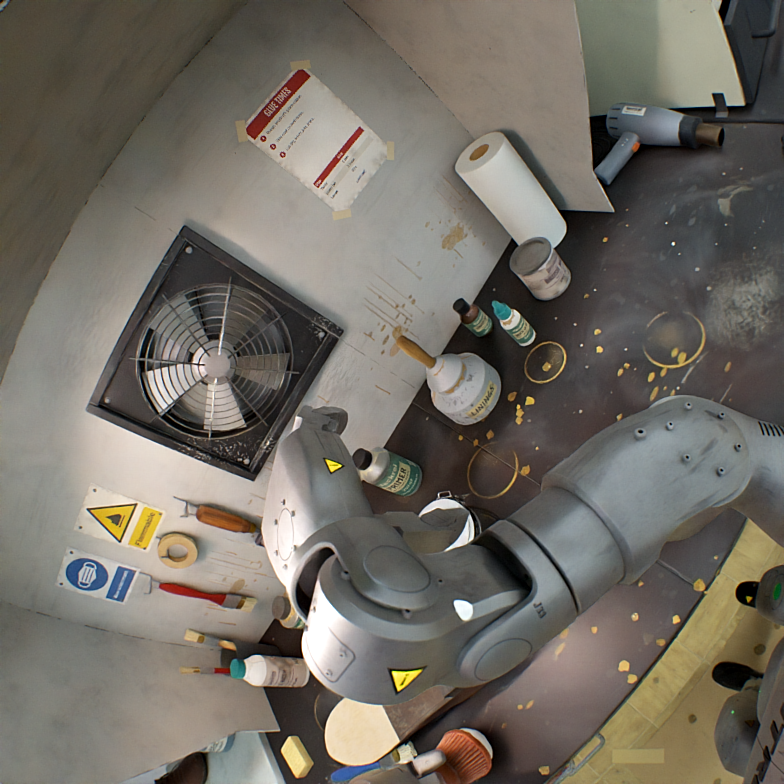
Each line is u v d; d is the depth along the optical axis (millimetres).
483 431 672
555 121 541
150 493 608
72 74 183
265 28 466
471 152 651
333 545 159
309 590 181
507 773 379
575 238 703
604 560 154
